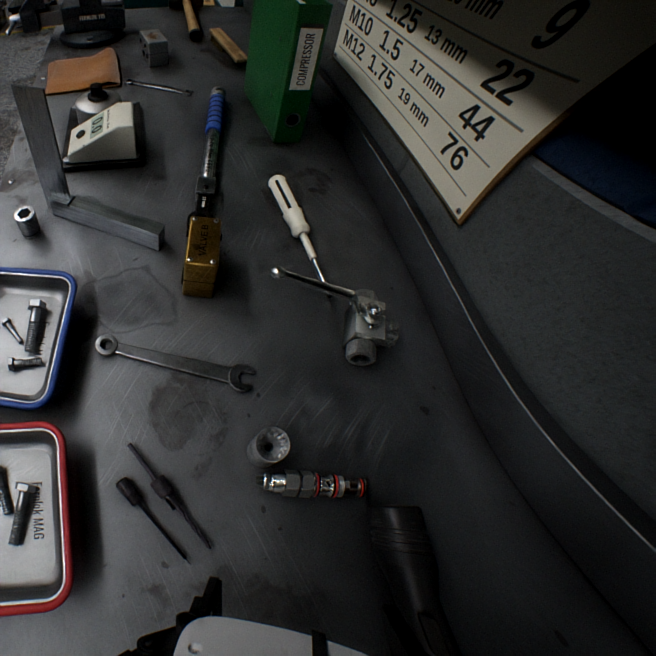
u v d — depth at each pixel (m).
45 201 0.569
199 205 0.523
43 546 0.295
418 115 0.420
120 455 0.355
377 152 0.514
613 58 0.243
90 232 0.527
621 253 0.245
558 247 0.276
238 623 0.132
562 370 0.279
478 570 0.271
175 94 0.731
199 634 0.127
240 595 0.272
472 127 0.339
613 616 0.262
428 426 0.339
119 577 0.287
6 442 0.351
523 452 0.293
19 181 0.601
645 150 0.236
